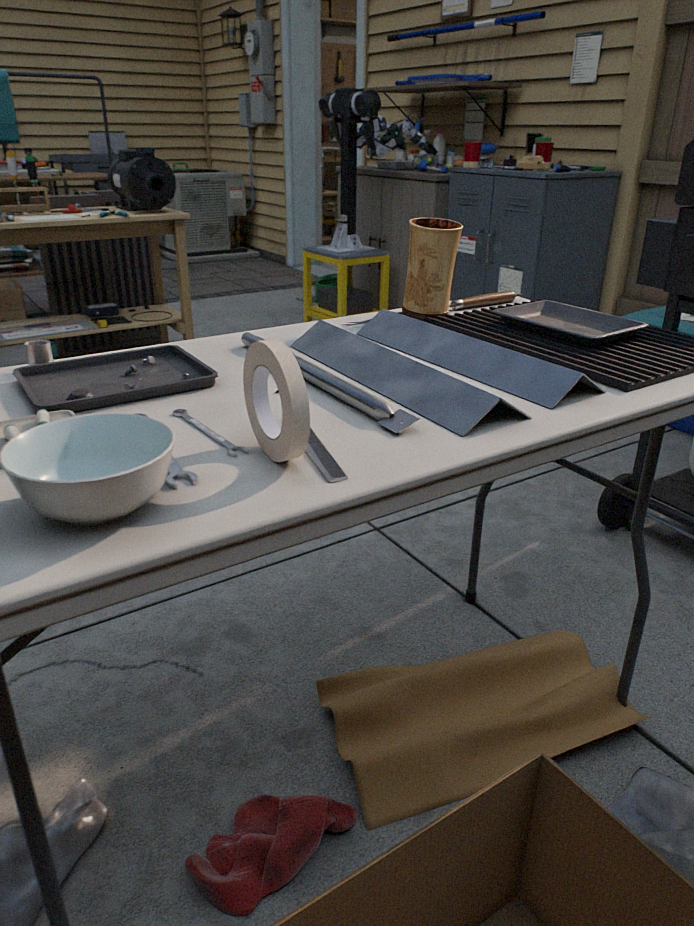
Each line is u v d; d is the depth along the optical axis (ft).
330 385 3.026
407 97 13.884
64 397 2.993
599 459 8.199
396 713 4.438
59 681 4.851
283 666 5.006
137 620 5.457
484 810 2.981
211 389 3.129
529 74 11.305
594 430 2.839
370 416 2.854
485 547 6.454
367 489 2.284
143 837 3.794
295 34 16.961
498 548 6.440
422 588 5.869
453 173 10.938
